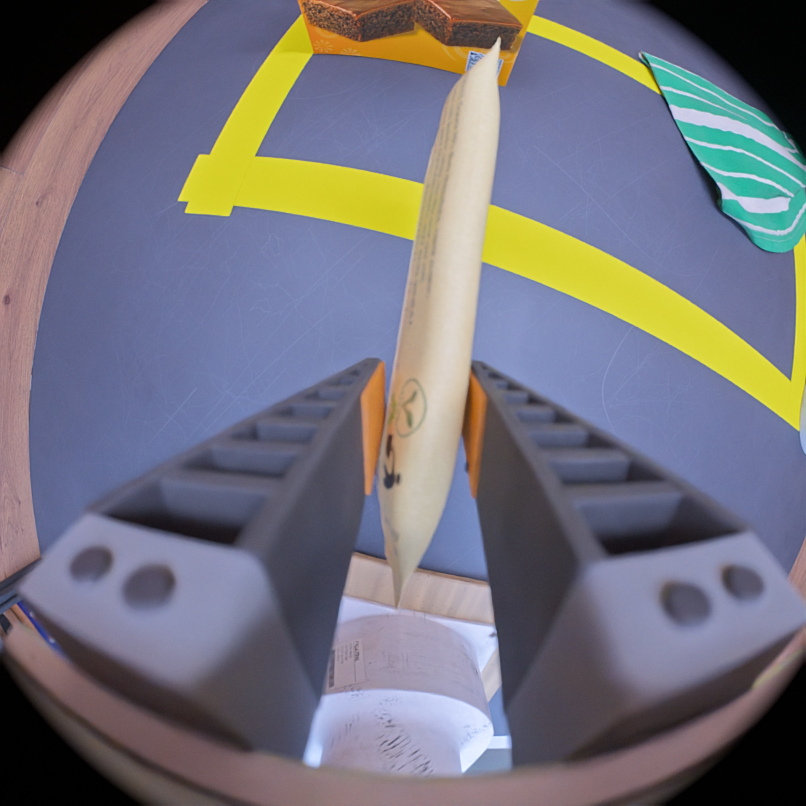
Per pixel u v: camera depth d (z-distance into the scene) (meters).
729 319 0.206
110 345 0.209
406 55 0.176
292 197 0.199
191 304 0.207
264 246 0.203
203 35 0.173
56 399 0.214
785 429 0.217
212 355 0.211
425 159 0.197
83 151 0.172
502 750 1.252
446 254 0.073
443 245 0.073
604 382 0.213
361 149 0.196
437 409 0.075
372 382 0.077
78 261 0.201
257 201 0.199
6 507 0.185
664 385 0.213
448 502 0.221
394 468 0.081
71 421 0.216
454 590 0.220
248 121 0.191
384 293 0.207
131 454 0.219
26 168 0.118
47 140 0.123
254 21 0.173
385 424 0.098
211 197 0.198
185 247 0.202
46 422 0.216
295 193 0.199
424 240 0.082
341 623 0.216
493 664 0.229
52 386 0.213
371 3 0.123
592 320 0.208
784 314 0.204
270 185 0.198
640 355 0.211
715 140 0.178
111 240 0.200
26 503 0.217
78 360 0.210
